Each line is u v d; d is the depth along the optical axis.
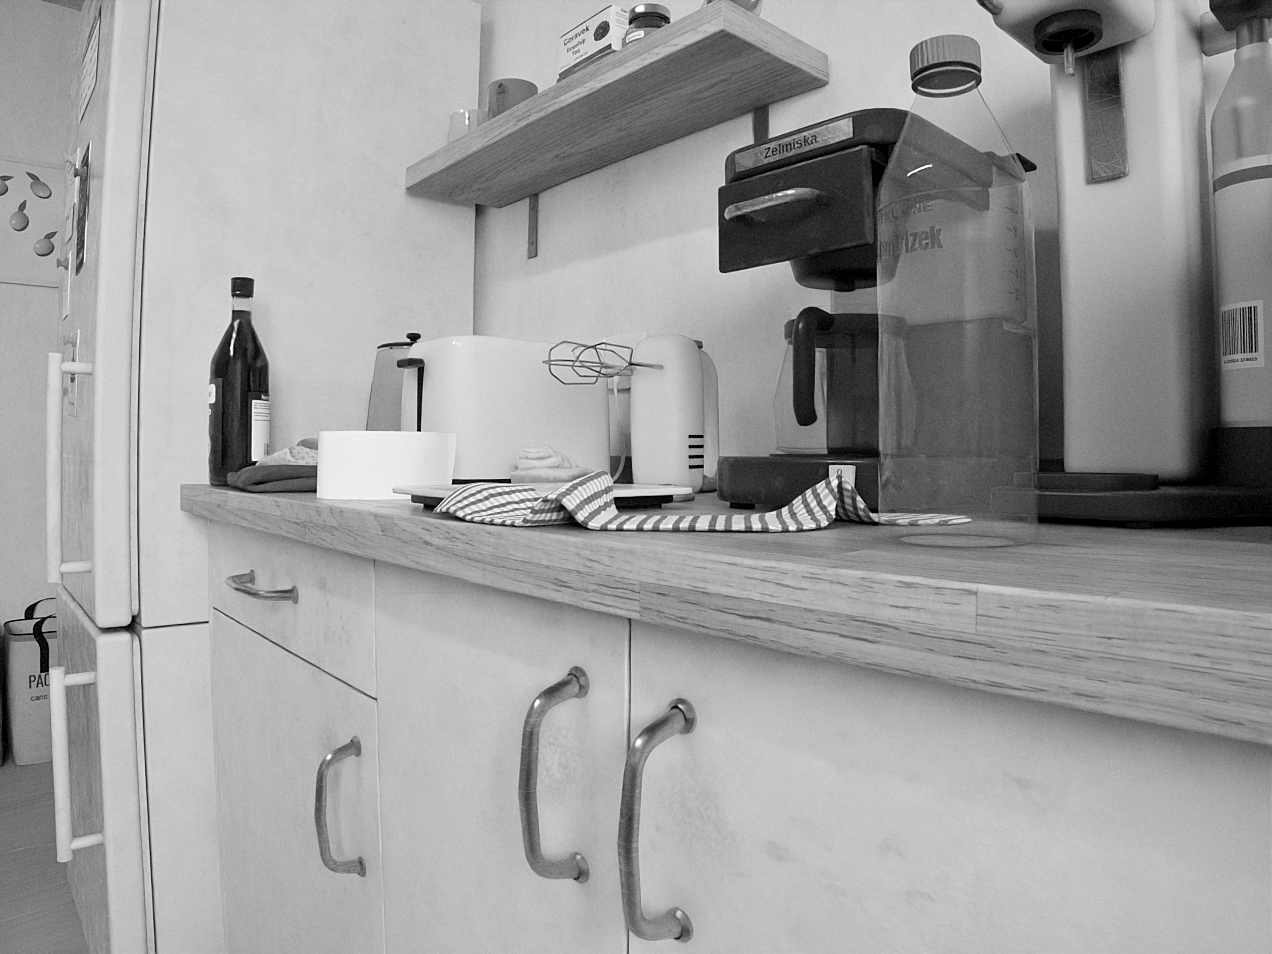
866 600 0.327
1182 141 0.588
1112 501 0.500
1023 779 0.314
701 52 0.925
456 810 0.647
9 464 2.483
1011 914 0.315
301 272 1.347
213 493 1.038
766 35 0.917
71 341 1.311
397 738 0.725
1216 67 0.682
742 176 0.707
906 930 0.350
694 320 1.180
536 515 0.523
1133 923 0.280
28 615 2.487
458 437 0.974
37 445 2.537
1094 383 0.632
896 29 0.929
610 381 1.301
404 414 1.043
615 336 1.294
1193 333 0.593
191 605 1.230
